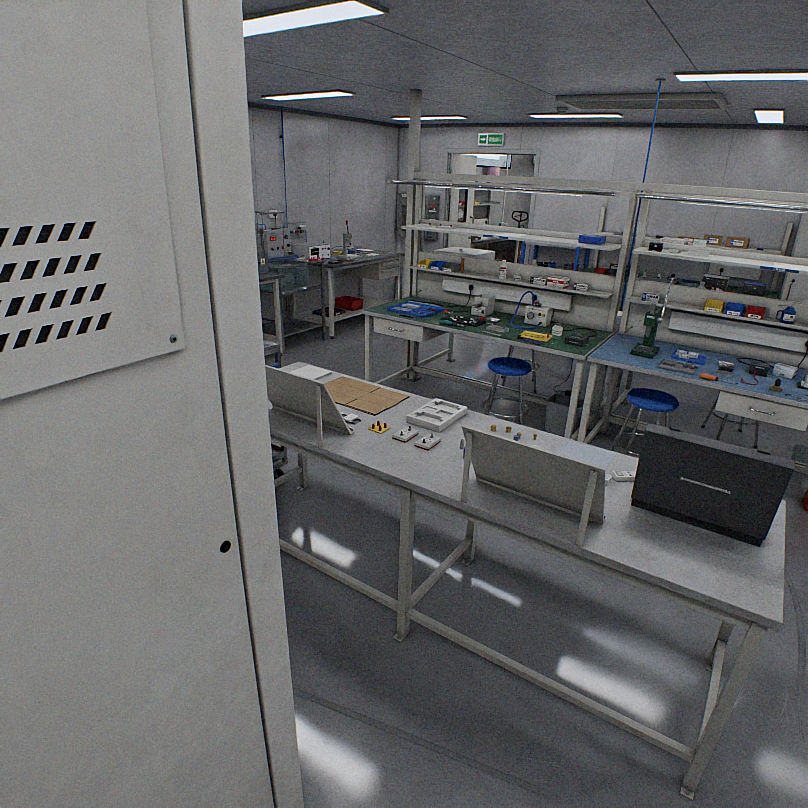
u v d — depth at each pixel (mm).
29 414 352
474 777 1730
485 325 3939
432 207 7368
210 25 383
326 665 2124
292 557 2718
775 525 1732
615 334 3854
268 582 602
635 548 1608
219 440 498
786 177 5129
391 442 2194
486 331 3790
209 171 415
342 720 1906
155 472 448
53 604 398
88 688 441
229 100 413
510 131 6501
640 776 1739
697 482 1597
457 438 2247
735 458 1491
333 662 2138
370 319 4289
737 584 1468
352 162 6733
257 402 521
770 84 3146
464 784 1708
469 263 4382
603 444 3995
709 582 1474
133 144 360
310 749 1800
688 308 3435
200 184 417
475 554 2790
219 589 545
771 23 1984
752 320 3249
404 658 2169
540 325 3978
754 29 2082
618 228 6169
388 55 2980
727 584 1468
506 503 1813
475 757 1794
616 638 2293
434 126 7024
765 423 4445
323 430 2273
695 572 1512
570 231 6486
